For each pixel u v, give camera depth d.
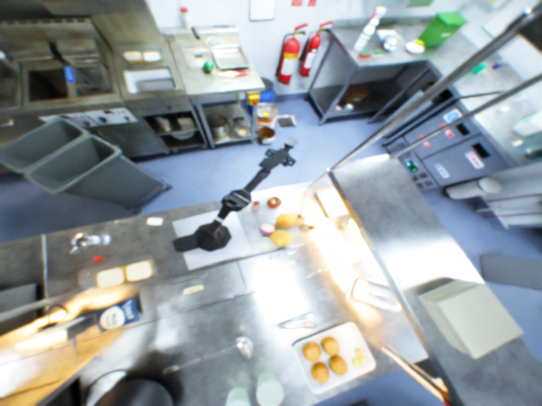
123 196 1.461
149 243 0.929
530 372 0.551
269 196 1.071
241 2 1.337
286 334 0.855
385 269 0.625
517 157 1.365
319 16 1.551
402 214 0.684
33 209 1.757
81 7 0.769
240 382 0.783
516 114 1.520
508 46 1.596
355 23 1.663
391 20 1.714
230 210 0.662
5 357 0.741
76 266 0.867
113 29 1.206
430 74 2.172
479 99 1.539
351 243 1.023
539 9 0.214
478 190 1.922
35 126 1.274
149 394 0.669
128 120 1.343
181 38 1.400
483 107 0.465
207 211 1.009
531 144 1.422
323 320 0.887
